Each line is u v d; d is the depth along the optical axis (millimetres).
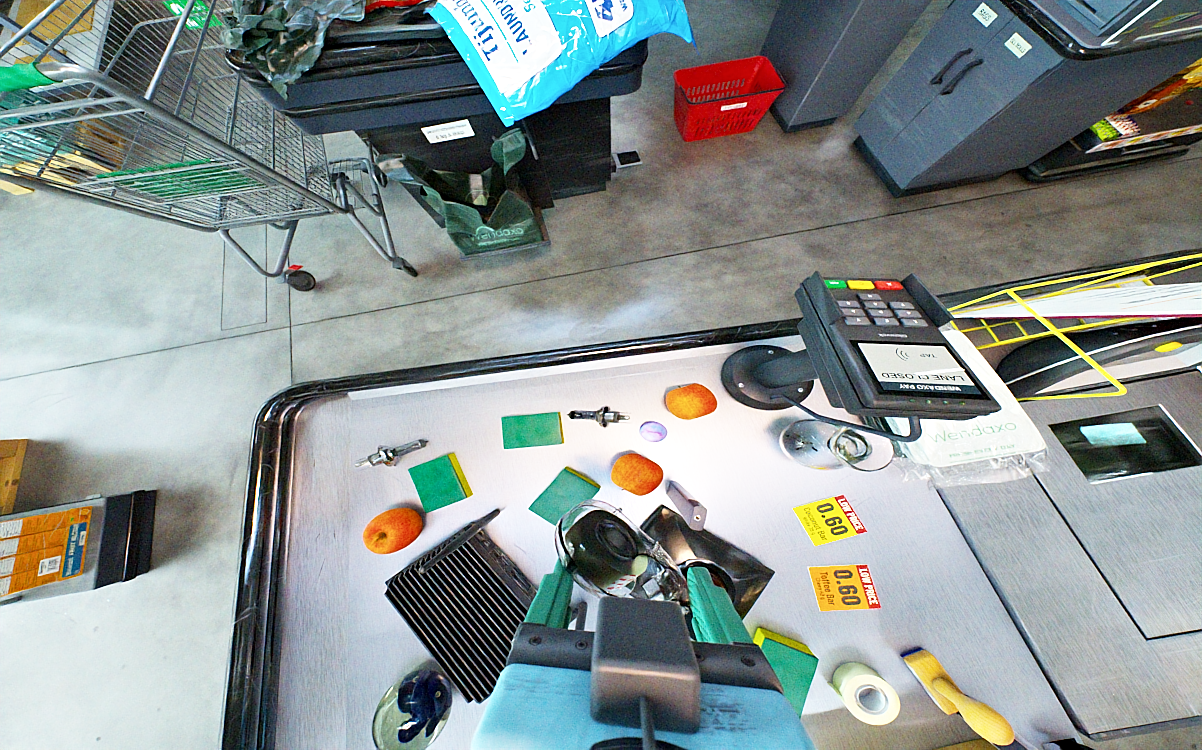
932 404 218
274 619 428
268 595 426
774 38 1514
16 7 2064
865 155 1580
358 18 692
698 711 95
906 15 1192
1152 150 1439
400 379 479
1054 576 381
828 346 273
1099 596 373
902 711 363
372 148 938
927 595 391
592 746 90
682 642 108
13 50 1929
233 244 1239
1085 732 345
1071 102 1077
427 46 705
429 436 484
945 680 353
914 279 287
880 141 1436
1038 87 989
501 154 978
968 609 385
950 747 350
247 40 676
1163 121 1328
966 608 385
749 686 112
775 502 430
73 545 1129
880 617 388
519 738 92
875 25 1207
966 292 463
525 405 489
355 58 714
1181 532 386
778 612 396
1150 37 832
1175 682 349
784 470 441
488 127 951
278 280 1414
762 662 122
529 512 446
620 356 476
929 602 389
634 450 460
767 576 386
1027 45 958
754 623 394
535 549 432
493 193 1129
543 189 1230
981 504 407
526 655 122
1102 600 372
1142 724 341
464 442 479
